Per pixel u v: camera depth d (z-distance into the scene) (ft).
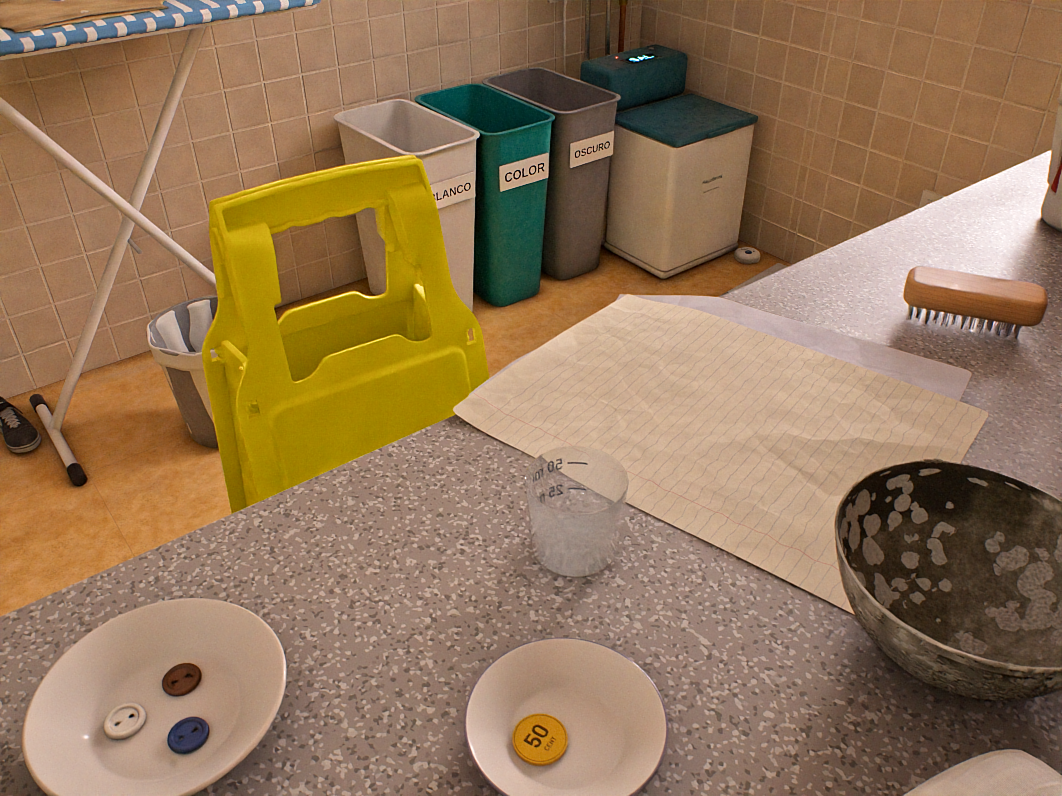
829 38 7.554
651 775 1.196
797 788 1.249
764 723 1.332
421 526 1.674
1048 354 2.120
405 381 2.802
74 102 6.379
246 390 2.565
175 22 5.215
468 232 7.476
